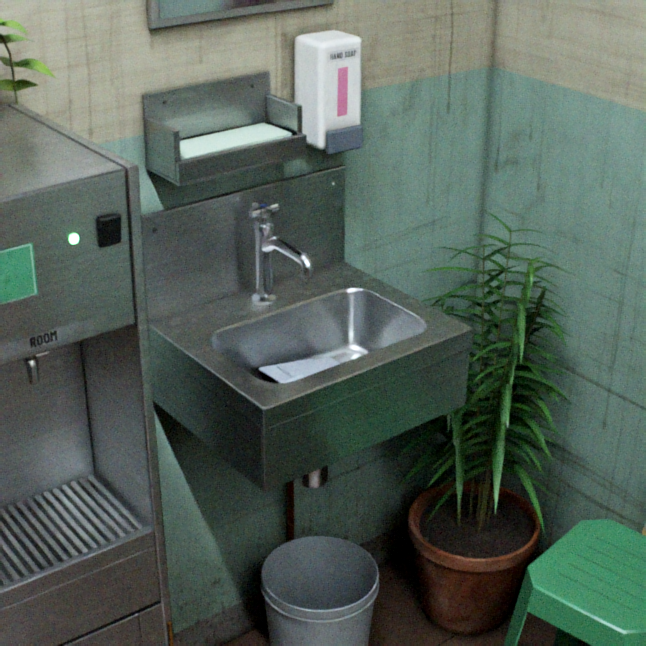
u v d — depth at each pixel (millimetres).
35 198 1287
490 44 2256
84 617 1580
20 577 1528
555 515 2504
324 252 2157
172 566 2229
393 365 1841
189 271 1966
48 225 1312
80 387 1662
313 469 1815
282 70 1948
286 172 2041
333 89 1921
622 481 2303
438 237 2371
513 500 2515
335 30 1964
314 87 1916
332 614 2099
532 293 2376
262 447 1726
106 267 1388
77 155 1398
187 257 1952
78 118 1728
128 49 1738
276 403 1704
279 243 1931
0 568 1544
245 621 2437
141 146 1822
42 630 1537
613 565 1982
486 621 2431
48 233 1316
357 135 1975
